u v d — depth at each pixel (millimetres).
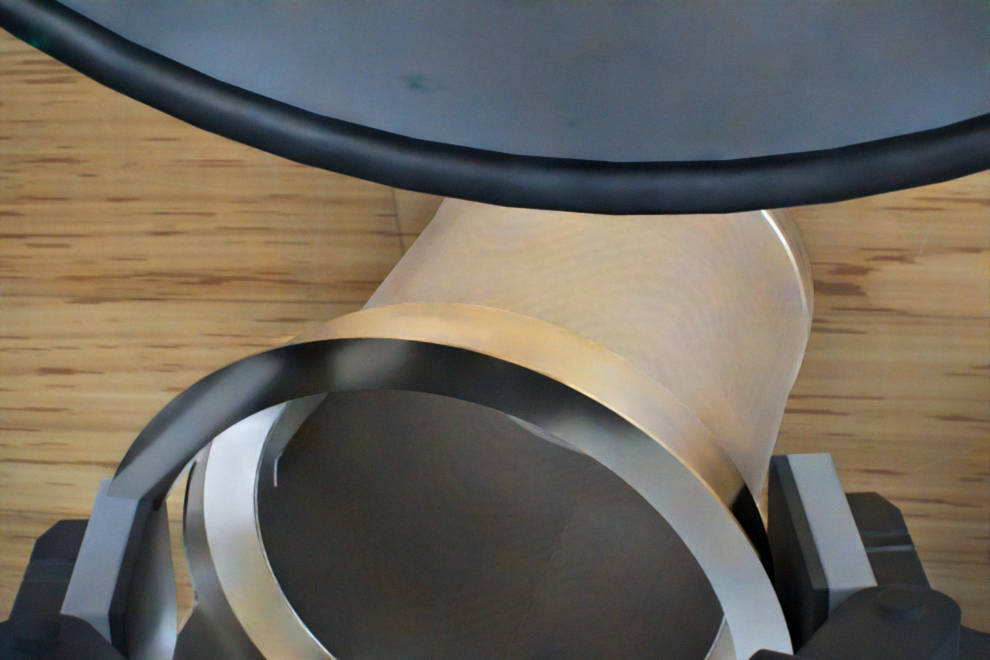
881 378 335
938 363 332
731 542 245
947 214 320
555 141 107
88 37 108
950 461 339
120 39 109
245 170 349
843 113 105
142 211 357
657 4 122
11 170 361
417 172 106
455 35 117
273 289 357
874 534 260
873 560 254
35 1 109
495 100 111
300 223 350
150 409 376
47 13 108
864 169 100
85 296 368
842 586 240
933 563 348
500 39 118
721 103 109
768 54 114
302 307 358
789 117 106
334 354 247
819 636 228
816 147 102
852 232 325
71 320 371
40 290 370
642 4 122
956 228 321
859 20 115
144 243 360
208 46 111
